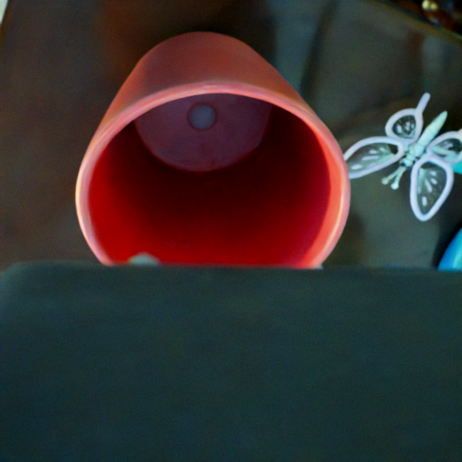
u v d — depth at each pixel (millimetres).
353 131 370
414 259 427
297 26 333
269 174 342
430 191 398
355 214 402
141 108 244
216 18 327
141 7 320
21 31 320
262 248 317
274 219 323
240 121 349
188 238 326
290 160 328
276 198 329
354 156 379
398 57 348
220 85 242
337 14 332
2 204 372
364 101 360
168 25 326
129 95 258
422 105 355
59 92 339
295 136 321
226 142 355
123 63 334
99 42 327
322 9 330
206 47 288
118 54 332
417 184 394
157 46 323
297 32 335
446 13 708
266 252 314
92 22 321
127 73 338
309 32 336
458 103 367
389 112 366
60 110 345
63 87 338
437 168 390
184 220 334
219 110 344
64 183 369
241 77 249
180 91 241
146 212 323
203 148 355
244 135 354
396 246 419
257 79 253
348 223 405
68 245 392
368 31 339
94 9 318
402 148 367
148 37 328
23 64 329
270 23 331
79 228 387
